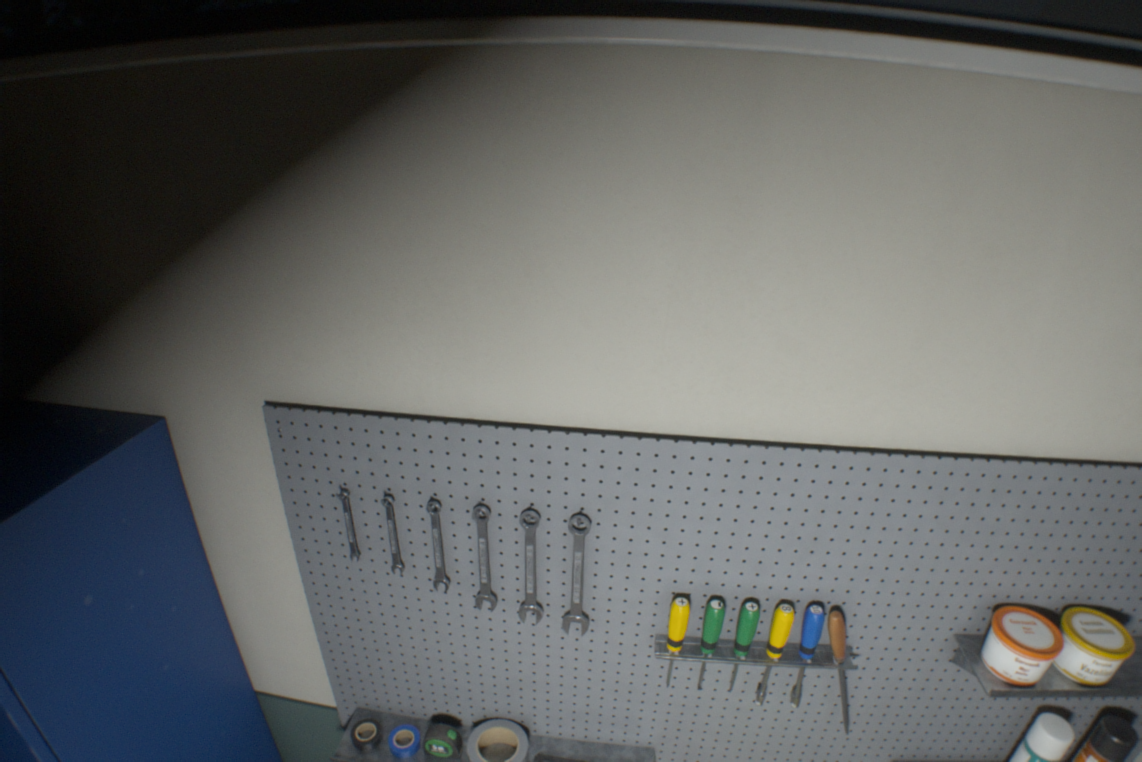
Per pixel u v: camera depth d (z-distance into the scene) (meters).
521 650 1.001
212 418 0.911
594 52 0.651
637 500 0.852
